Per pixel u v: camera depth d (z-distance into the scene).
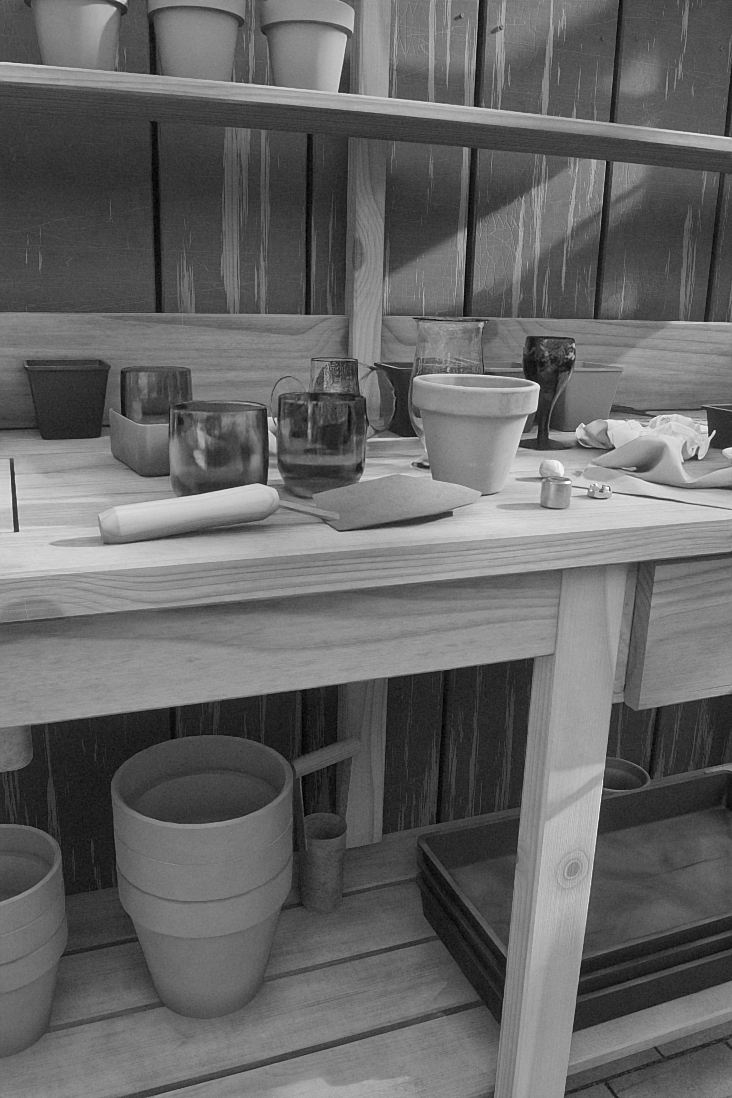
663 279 1.442
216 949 1.008
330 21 0.973
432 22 1.205
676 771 1.744
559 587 0.776
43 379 1.021
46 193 1.095
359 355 1.224
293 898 1.279
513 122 1.047
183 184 1.149
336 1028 1.052
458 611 0.746
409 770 1.519
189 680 0.677
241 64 1.135
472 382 0.874
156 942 1.014
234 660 0.686
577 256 1.375
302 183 1.202
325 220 1.226
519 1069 0.916
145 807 1.090
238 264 1.201
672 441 1.023
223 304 1.208
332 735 1.447
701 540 0.773
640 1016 1.078
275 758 1.098
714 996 1.111
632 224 1.395
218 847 0.959
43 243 1.109
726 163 1.250
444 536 0.689
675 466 0.871
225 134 1.151
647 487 0.849
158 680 0.668
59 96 0.913
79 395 1.042
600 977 1.022
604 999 1.046
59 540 0.651
